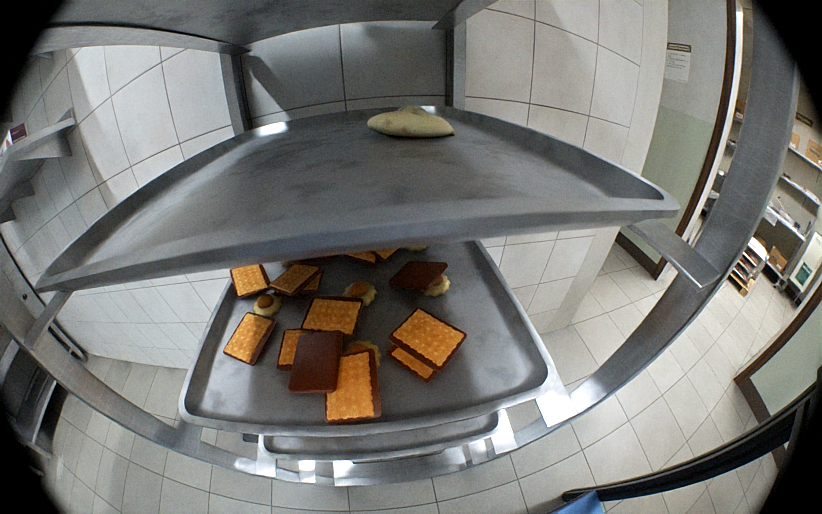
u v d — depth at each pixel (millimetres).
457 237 71
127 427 87
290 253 65
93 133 235
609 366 140
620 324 1081
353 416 174
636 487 252
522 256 733
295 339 241
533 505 509
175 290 594
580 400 170
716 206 58
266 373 214
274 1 144
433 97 422
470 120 294
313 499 556
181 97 301
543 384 183
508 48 363
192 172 207
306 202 106
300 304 292
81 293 482
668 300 93
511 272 771
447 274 332
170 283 573
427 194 107
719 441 354
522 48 362
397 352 231
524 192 111
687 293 80
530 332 229
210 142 382
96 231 87
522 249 714
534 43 354
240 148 295
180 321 683
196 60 266
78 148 226
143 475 394
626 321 1089
